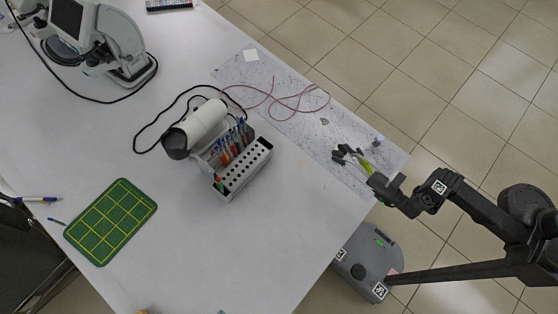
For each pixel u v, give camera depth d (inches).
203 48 49.63
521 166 79.43
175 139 37.46
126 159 40.55
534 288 66.54
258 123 44.39
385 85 87.57
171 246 36.31
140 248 35.97
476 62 94.07
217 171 39.22
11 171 38.73
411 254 67.70
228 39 50.85
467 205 30.78
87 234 36.07
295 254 36.97
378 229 65.08
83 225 36.47
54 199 37.27
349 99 84.51
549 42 100.35
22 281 48.40
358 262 60.01
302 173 41.56
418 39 96.46
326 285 63.69
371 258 60.52
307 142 43.61
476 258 68.40
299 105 46.21
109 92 44.77
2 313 48.78
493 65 94.06
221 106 39.03
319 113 45.86
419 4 103.63
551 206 30.84
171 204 38.44
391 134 80.67
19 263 45.19
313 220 38.91
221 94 46.07
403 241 68.81
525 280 29.01
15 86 44.03
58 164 39.57
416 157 78.26
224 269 35.67
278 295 34.91
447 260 67.73
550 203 30.97
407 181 75.20
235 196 39.49
